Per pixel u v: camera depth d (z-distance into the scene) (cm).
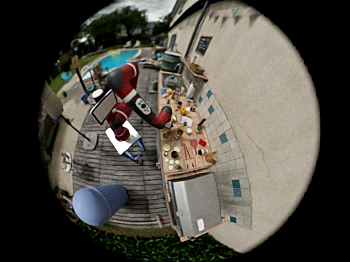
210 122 97.8
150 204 106.3
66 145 81.2
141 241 43.2
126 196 94.7
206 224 39.5
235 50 46.6
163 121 56.0
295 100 13.0
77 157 89.6
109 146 136.8
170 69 183.2
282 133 24.9
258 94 40.5
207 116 103.4
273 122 31.6
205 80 105.1
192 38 106.7
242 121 58.0
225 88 73.0
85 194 27.0
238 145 59.3
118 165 128.4
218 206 51.5
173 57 156.3
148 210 98.1
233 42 43.8
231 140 67.1
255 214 23.9
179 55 157.3
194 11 69.0
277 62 16.1
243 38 31.1
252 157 46.8
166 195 73.1
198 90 121.1
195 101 120.5
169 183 67.9
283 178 17.4
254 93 43.7
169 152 79.5
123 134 77.4
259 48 23.6
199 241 49.5
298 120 12.8
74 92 153.9
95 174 96.3
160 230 77.0
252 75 41.0
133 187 114.4
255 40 22.0
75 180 61.5
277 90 24.8
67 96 129.9
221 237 37.6
